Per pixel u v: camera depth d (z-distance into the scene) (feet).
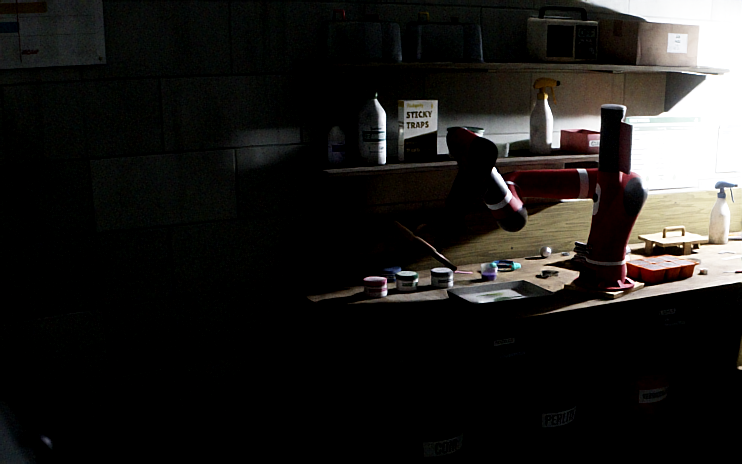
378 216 11.667
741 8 14.318
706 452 15.069
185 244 10.272
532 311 10.850
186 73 9.710
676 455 14.896
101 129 9.340
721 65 14.420
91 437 10.217
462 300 10.827
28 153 8.955
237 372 11.112
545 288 11.757
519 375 12.870
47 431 9.884
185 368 10.692
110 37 9.110
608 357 13.761
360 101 11.056
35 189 9.103
